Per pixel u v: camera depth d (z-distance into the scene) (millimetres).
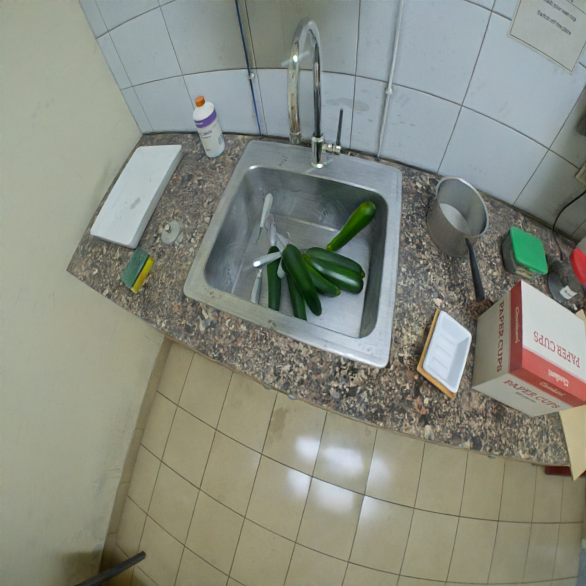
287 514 1053
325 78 562
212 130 692
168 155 813
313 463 1137
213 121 678
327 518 1025
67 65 514
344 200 700
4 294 467
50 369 664
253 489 1115
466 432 388
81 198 718
